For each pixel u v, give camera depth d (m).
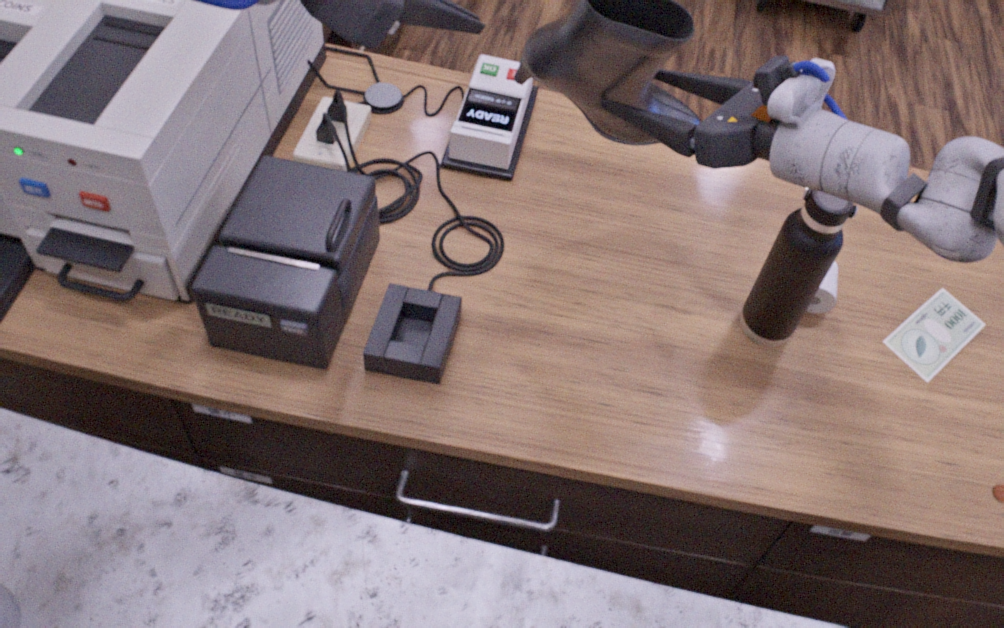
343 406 1.002
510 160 1.274
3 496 0.861
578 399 1.058
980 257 0.727
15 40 0.974
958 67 3.162
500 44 2.822
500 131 1.234
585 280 1.174
